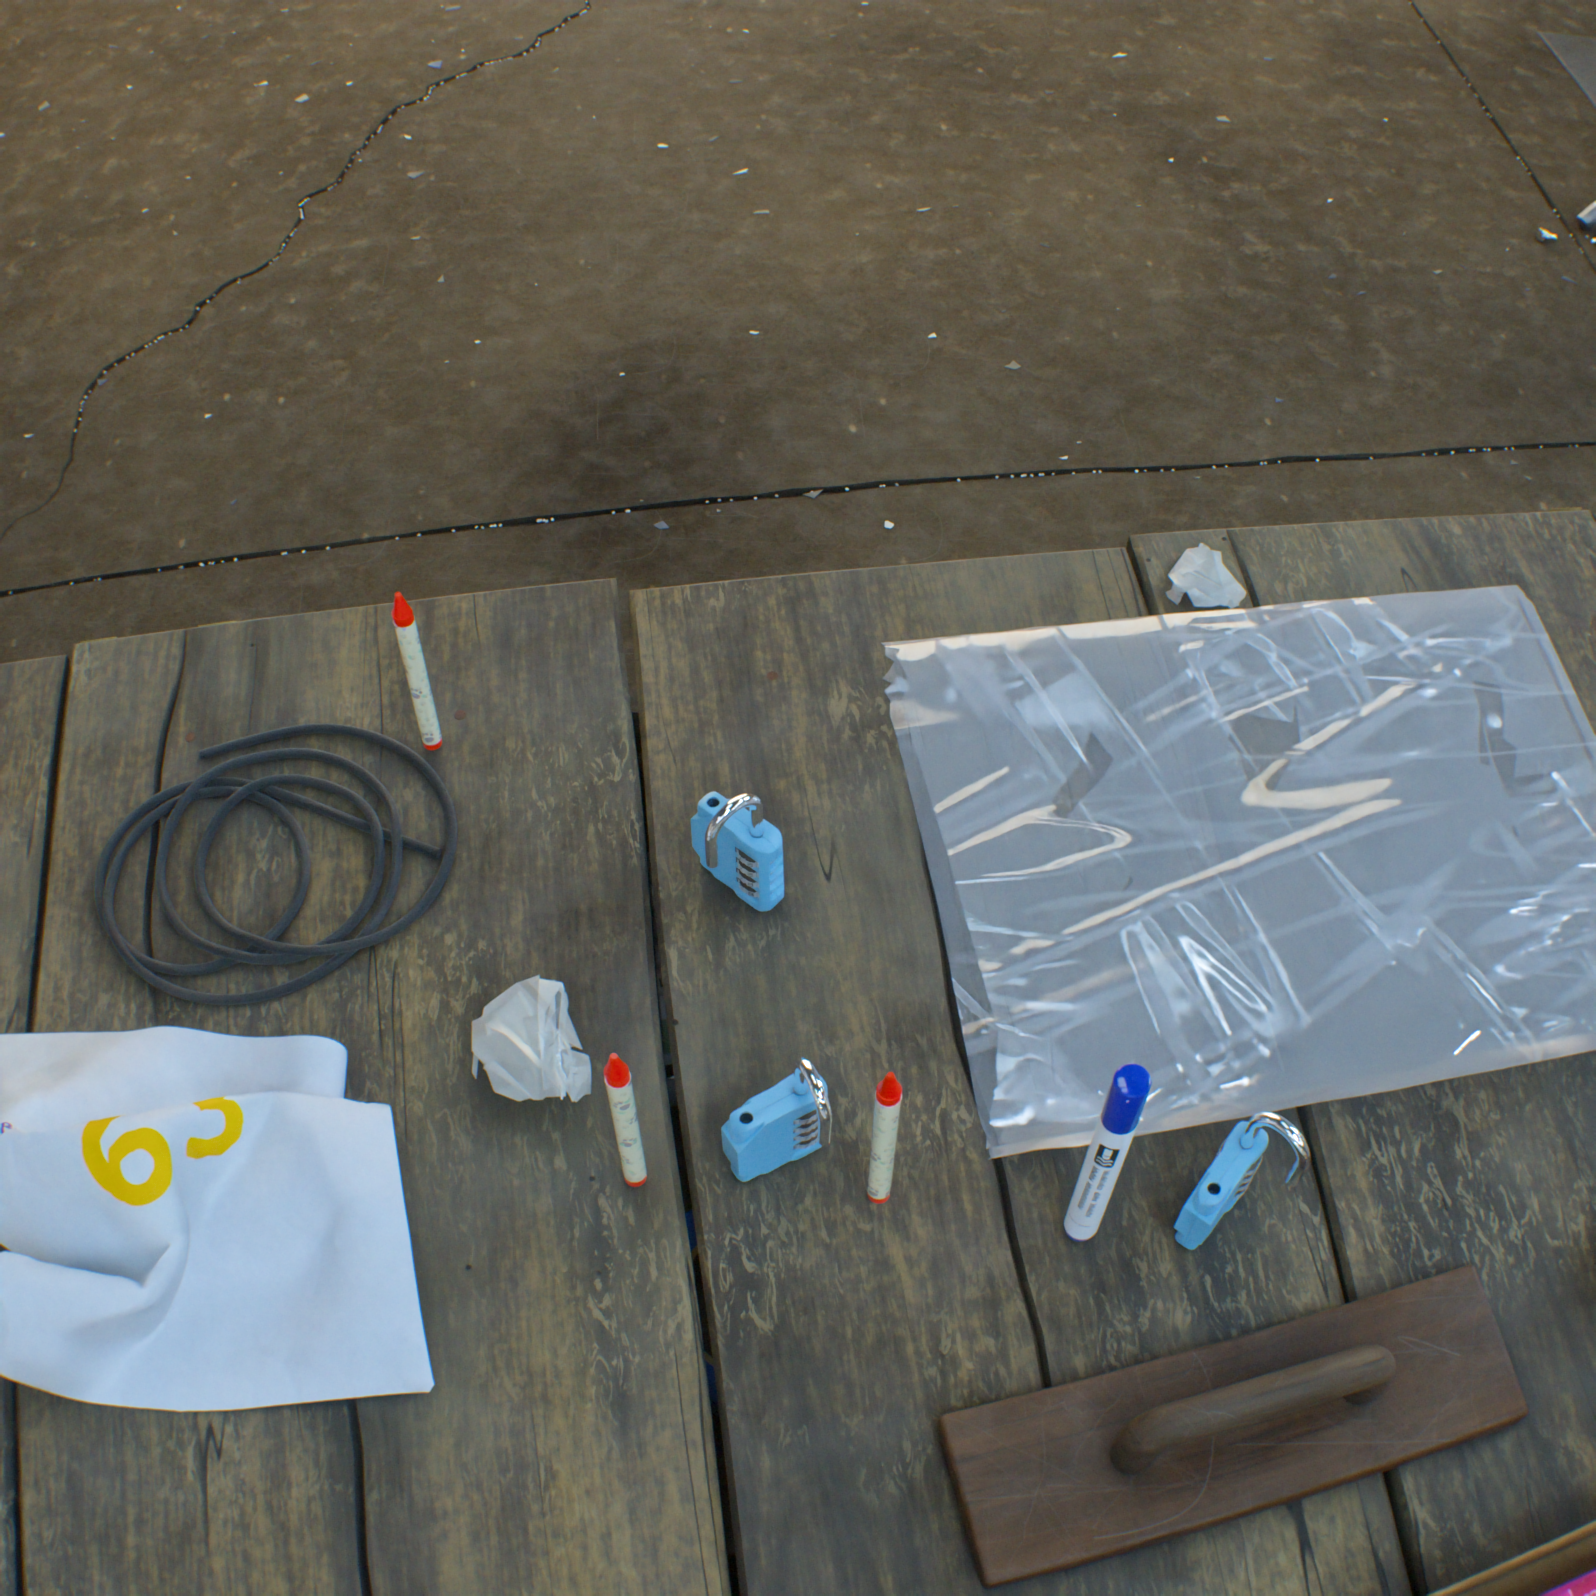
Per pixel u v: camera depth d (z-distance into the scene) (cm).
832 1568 68.4
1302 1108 80.8
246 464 217.1
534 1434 71.3
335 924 84.9
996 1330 74.4
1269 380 228.8
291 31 278.0
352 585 205.8
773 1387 72.8
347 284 237.1
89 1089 75.9
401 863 86.2
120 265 241.2
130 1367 71.7
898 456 218.5
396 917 85.2
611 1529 69.1
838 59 270.2
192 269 240.0
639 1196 77.6
